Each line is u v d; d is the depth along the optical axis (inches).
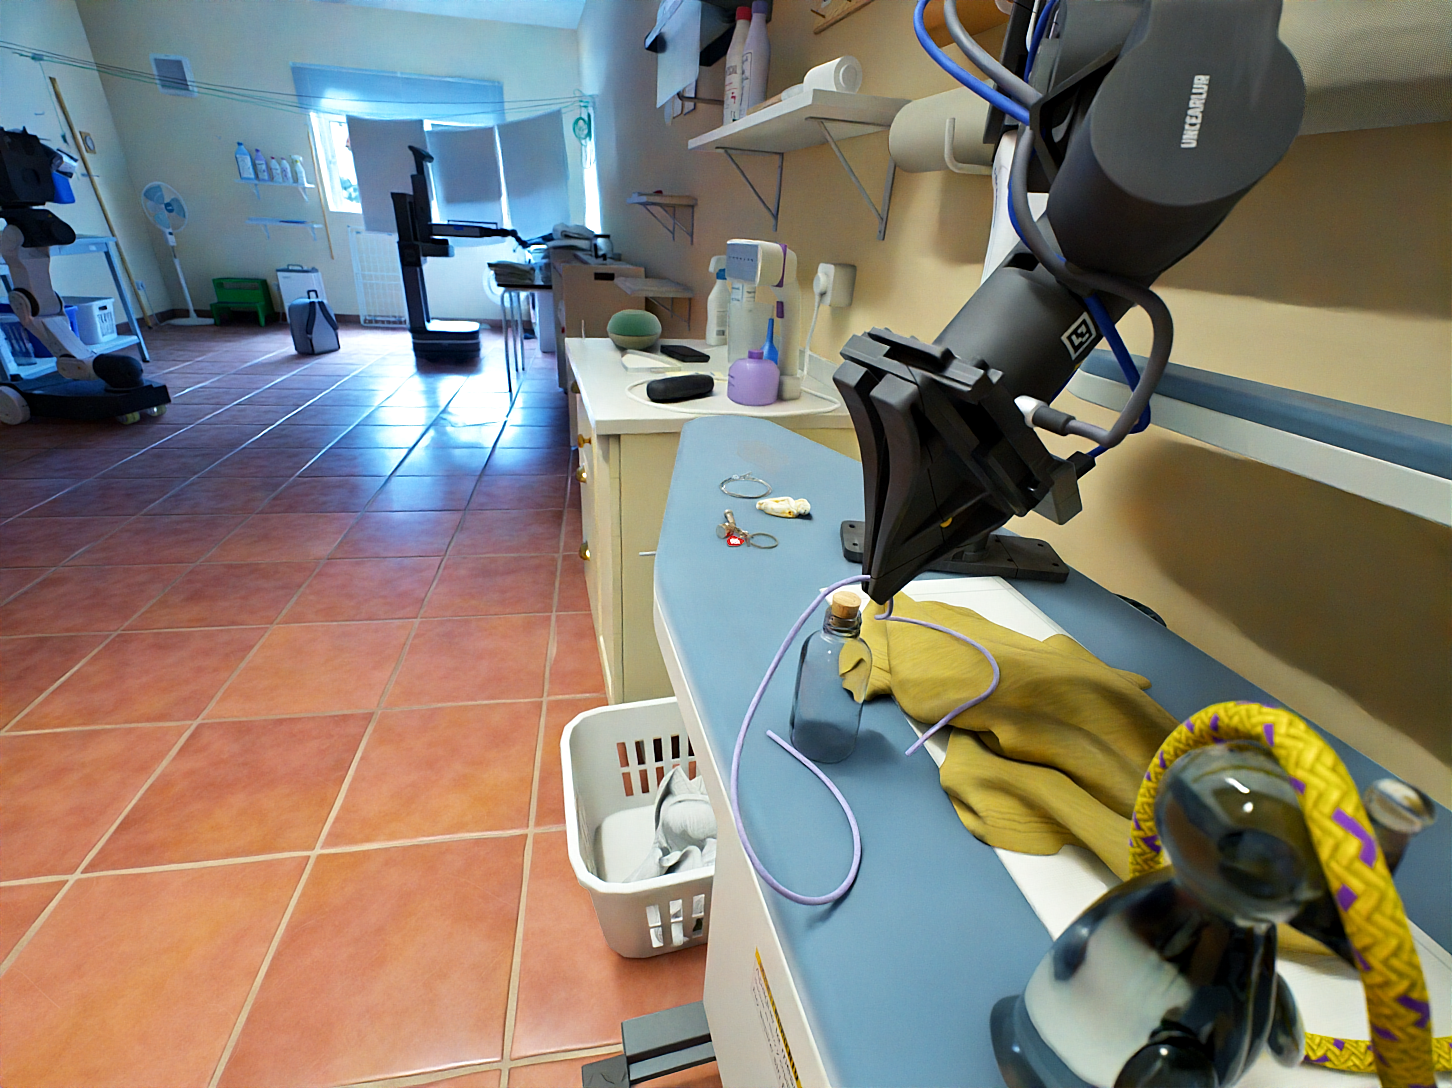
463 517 105.69
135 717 61.63
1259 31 7.38
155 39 219.06
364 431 142.37
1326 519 21.56
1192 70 7.54
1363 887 4.84
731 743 14.60
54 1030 38.49
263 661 70.08
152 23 217.09
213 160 236.77
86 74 214.71
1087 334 10.40
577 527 104.41
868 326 49.61
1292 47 17.71
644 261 139.04
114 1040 38.21
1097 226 8.58
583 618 80.92
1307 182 21.37
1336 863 4.96
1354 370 20.52
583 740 50.34
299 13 221.86
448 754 59.59
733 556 22.73
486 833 52.32
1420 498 15.50
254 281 248.85
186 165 236.18
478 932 45.06
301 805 53.72
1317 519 21.81
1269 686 23.66
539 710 65.52
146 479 112.34
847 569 22.31
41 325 132.31
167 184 237.87
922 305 42.65
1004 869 12.00
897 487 11.35
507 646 74.86
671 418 44.17
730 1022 31.22
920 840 12.47
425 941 44.32
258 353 207.11
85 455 120.81
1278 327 22.51
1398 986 4.83
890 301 46.36
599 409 44.88
